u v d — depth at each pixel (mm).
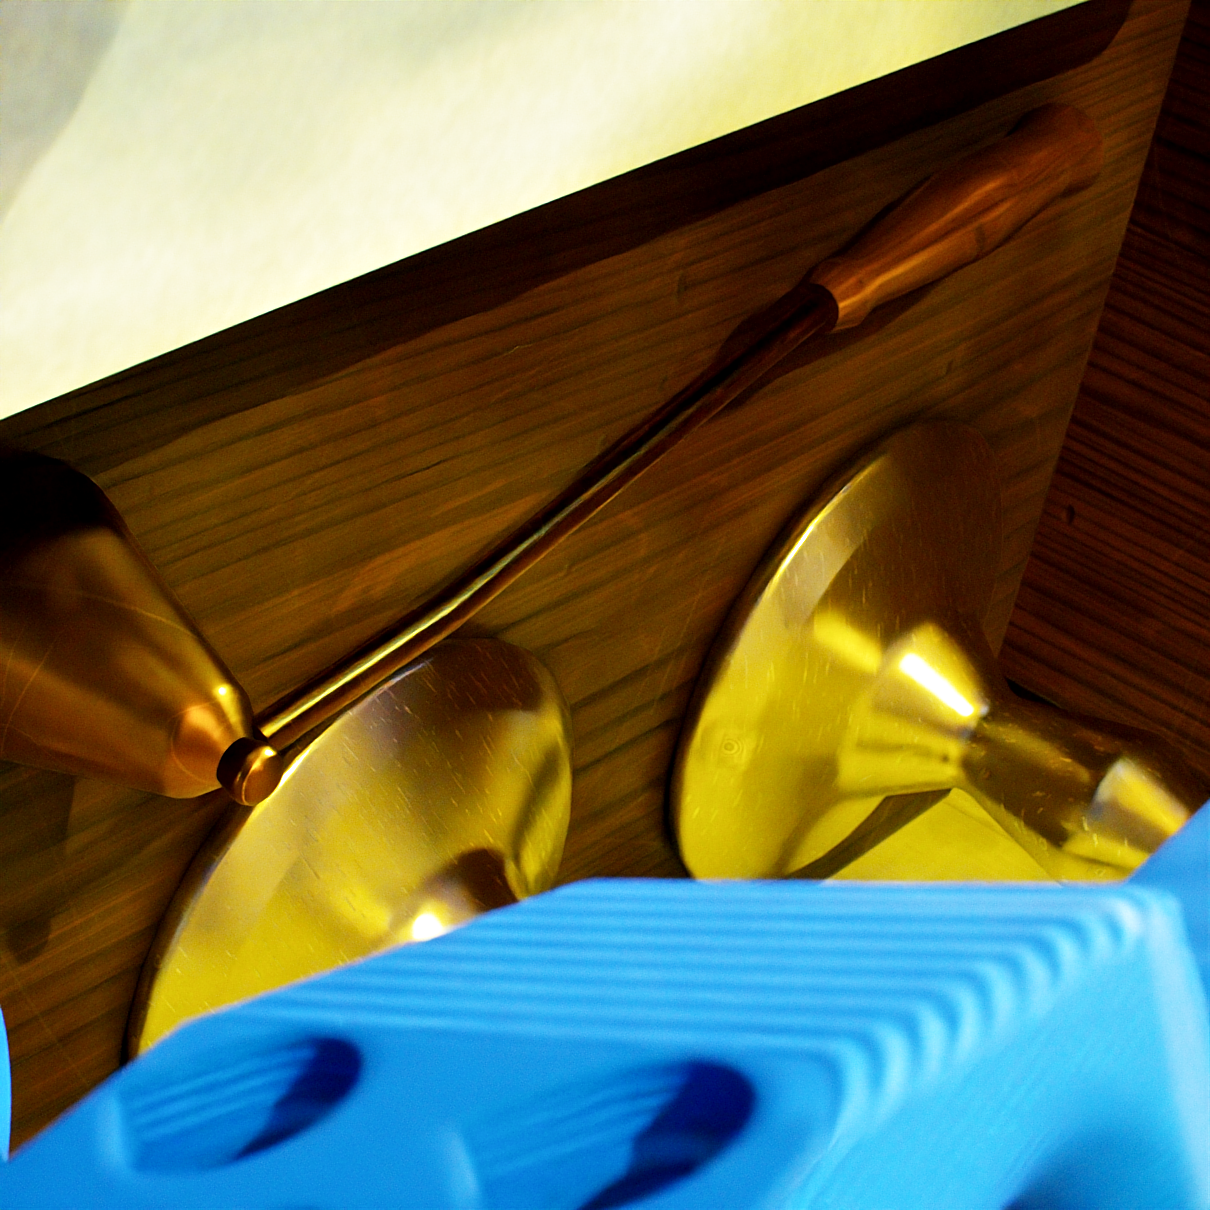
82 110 278
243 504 383
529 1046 60
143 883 405
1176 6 543
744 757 518
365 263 326
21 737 336
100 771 335
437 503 420
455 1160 56
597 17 339
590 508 388
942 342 528
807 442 504
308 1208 56
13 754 340
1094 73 527
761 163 448
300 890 416
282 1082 65
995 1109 58
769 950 66
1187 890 91
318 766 415
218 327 311
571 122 345
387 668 352
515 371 421
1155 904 66
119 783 337
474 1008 64
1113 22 524
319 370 383
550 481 442
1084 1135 62
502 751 442
